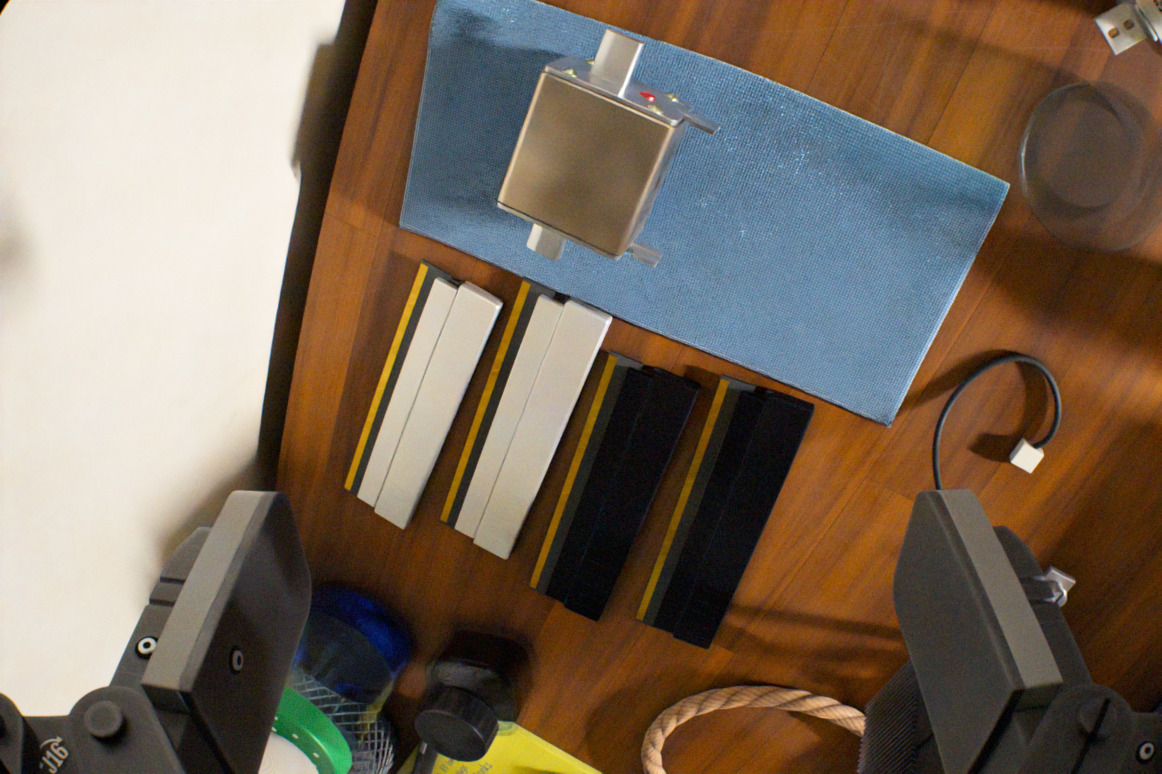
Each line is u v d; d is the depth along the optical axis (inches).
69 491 10.53
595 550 14.25
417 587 16.51
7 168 6.80
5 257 7.42
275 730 14.28
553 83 9.78
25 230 7.58
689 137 10.81
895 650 13.65
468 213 12.30
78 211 8.39
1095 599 11.98
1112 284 9.84
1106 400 10.56
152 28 7.99
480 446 14.13
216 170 10.80
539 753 17.61
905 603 4.44
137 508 12.71
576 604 14.99
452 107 11.60
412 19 11.23
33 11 5.80
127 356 10.75
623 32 10.40
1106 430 10.75
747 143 10.61
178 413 12.84
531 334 12.70
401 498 15.12
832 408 12.02
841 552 13.08
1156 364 10.06
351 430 15.11
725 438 12.49
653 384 12.45
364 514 16.02
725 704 14.88
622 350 12.65
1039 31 8.75
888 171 10.12
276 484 16.49
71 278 8.81
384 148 12.31
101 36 7.23
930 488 12.09
